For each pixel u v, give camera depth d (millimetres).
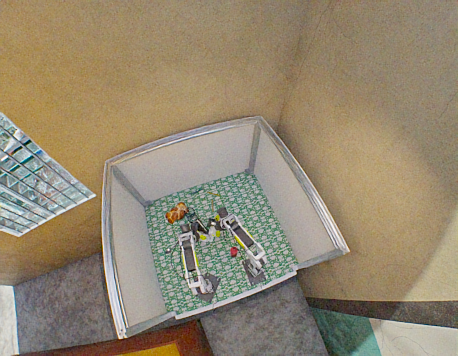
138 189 1250
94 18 297
